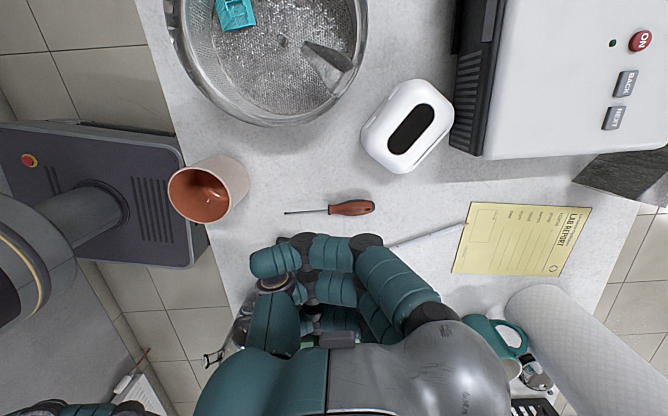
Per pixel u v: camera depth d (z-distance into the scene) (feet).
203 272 4.499
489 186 1.306
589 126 0.880
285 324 0.553
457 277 1.535
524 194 1.327
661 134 0.895
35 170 2.789
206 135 1.183
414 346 0.340
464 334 0.334
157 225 3.074
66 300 3.920
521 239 1.427
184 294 4.688
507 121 0.869
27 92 3.321
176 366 5.462
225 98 0.937
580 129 0.883
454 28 0.974
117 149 2.714
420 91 0.924
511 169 1.272
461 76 0.997
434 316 0.393
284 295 0.636
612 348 1.160
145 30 1.019
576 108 0.856
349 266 0.625
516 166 1.266
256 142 1.200
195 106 1.133
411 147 1.002
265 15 1.005
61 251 2.043
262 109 1.126
